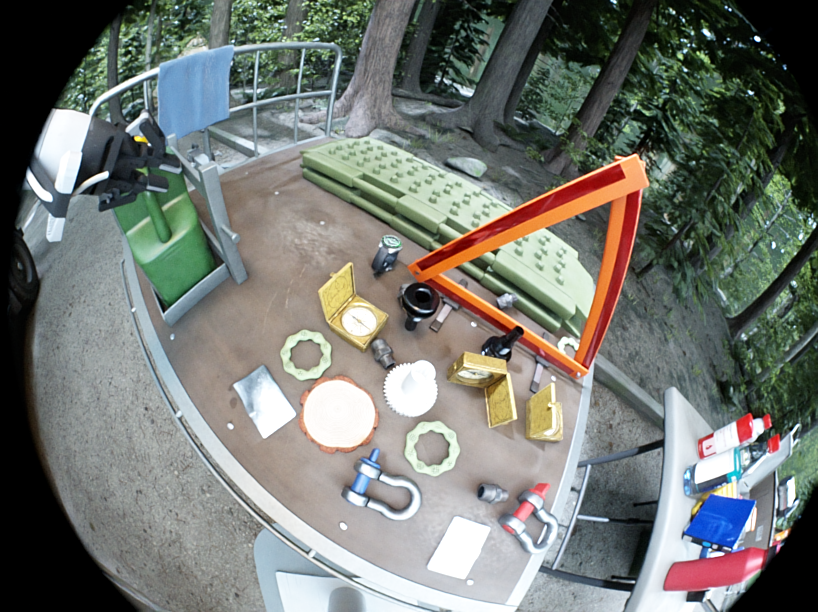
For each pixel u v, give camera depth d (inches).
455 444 12.91
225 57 10.62
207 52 8.25
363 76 85.21
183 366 10.05
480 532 9.96
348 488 9.42
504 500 10.96
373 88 90.21
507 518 10.08
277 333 14.00
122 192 4.03
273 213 20.15
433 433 13.43
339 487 10.04
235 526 16.71
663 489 9.59
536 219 11.98
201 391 9.88
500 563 8.81
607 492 33.93
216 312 13.03
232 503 18.80
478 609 6.37
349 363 14.53
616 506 31.78
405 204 20.88
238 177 22.17
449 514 10.56
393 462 11.77
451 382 15.81
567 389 18.06
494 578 8.06
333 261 18.88
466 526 10.09
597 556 23.82
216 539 13.63
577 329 22.01
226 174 21.99
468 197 24.89
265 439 10.13
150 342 9.41
